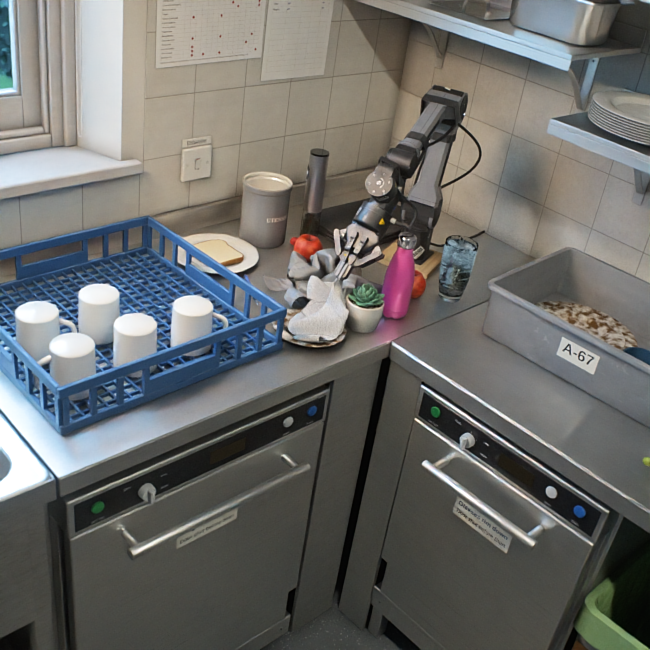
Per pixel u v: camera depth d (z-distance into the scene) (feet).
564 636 5.756
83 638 5.116
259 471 5.575
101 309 5.188
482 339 6.077
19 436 4.513
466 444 5.565
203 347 5.351
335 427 6.017
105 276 6.065
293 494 6.015
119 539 4.902
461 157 7.699
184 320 5.211
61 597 5.025
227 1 6.196
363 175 8.182
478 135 7.488
